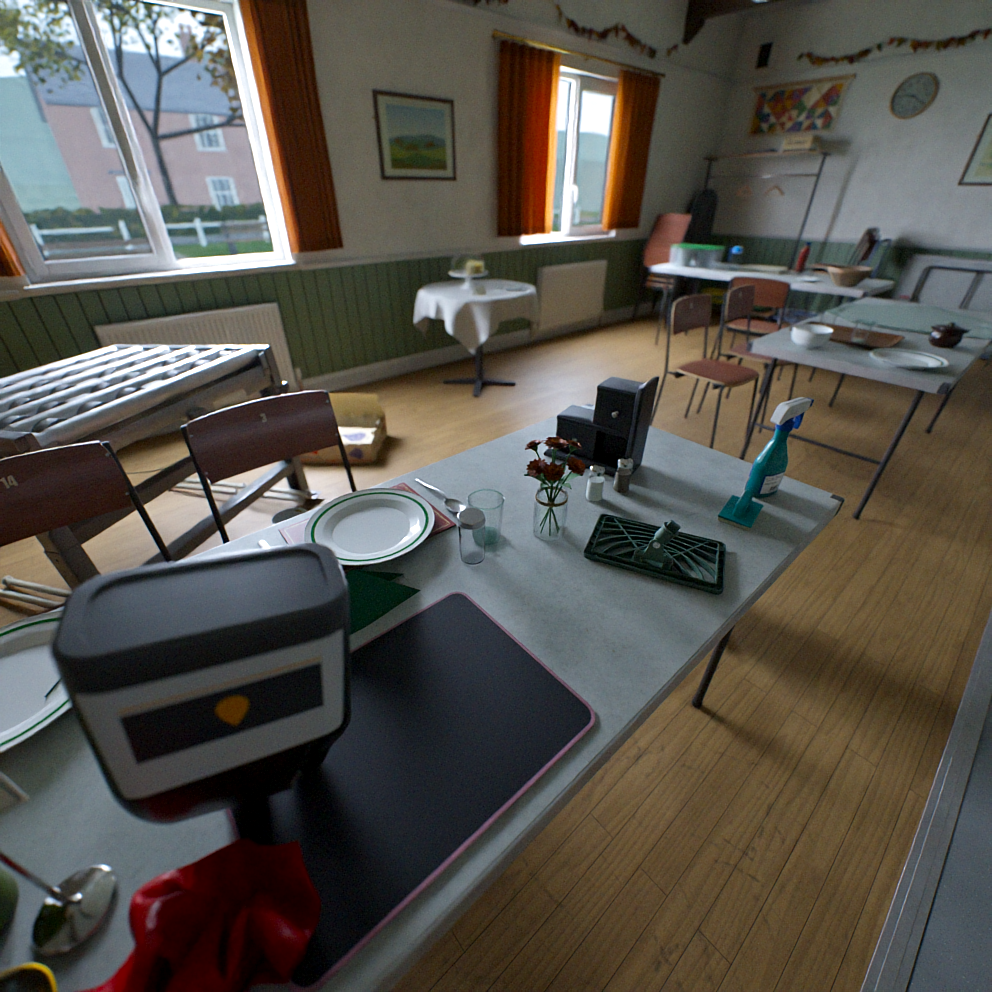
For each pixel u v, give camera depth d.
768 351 2.120
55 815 0.517
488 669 0.675
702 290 6.003
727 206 5.833
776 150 4.992
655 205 5.342
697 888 1.042
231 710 0.391
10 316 2.393
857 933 0.972
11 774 0.553
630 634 0.732
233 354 1.835
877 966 0.927
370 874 0.470
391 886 0.461
